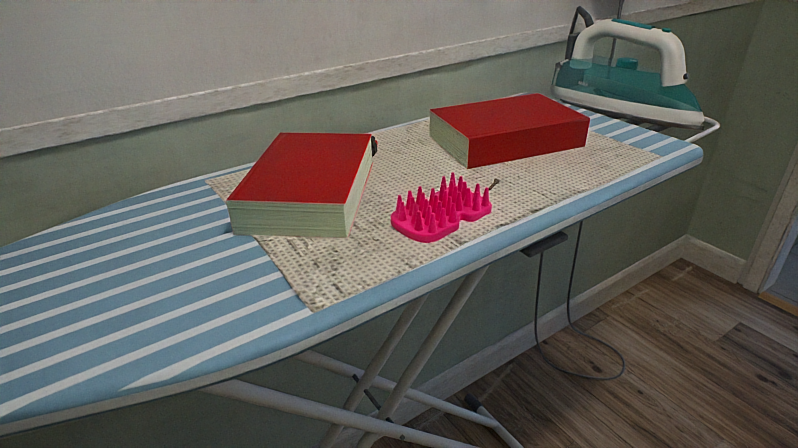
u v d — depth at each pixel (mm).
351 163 618
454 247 537
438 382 1371
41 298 482
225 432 1022
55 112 626
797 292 1782
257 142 792
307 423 1155
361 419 719
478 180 671
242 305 467
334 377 1139
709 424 1337
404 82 901
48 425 385
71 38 603
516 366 1522
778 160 1605
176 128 715
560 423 1350
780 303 1728
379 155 747
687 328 1642
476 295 1318
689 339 1601
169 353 417
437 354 1333
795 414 1357
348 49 812
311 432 1177
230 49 710
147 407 890
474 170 697
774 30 1508
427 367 1333
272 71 758
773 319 1669
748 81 1606
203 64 699
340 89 835
